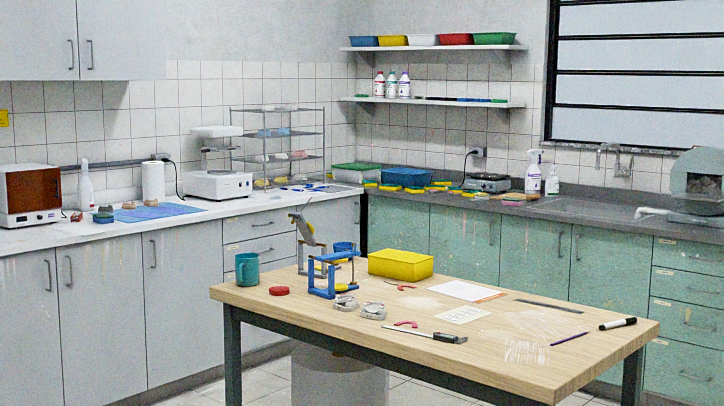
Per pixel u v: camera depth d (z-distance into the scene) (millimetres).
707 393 3379
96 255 3273
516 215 3896
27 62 3214
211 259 3743
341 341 2143
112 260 3333
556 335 2026
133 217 3552
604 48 4171
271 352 4219
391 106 5070
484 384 1845
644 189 4038
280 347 4267
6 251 2953
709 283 3317
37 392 3142
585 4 4207
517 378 1743
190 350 3709
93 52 3392
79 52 3382
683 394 3448
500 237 3977
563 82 4349
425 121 4905
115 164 3903
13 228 3278
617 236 3562
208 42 4293
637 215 3702
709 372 3362
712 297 3316
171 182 4183
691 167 3496
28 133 3575
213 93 4349
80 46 3382
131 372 3471
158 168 3948
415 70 4909
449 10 4699
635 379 2141
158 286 3528
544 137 4430
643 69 4048
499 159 4586
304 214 4193
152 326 3529
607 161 4151
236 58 4454
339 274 2608
